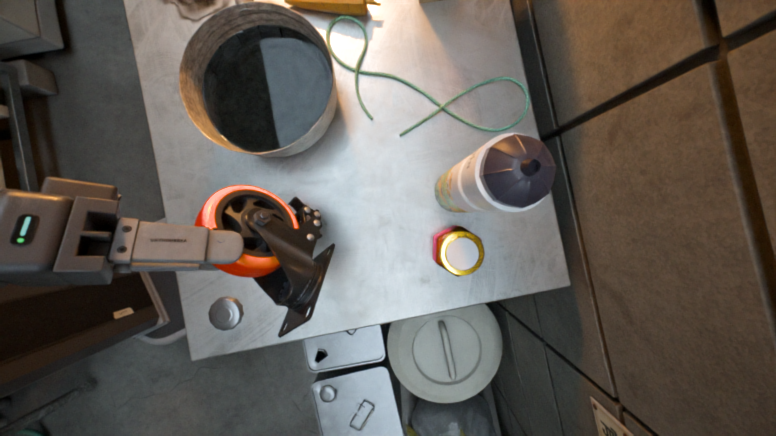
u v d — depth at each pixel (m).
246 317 0.409
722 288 0.242
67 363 0.689
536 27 0.425
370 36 0.419
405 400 1.194
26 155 1.099
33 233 0.168
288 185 0.414
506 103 0.417
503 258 0.411
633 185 0.305
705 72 0.223
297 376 1.196
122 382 1.195
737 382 0.247
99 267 0.182
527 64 0.456
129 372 1.196
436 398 0.824
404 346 0.815
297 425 1.191
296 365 1.197
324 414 0.855
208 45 0.360
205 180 0.414
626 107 0.295
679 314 0.284
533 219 0.413
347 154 0.415
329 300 0.410
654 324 0.315
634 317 0.341
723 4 0.205
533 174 0.196
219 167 0.414
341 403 0.856
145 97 0.417
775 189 0.198
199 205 0.413
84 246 0.195
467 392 0.819
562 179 0.426
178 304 0.956
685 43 0.232
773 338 0.217
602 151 0.338
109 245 0.197
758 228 0.218
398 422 0.855
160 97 0.417
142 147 1.219
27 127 1.221
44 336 0.660
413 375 0.813
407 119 0.416
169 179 0.414
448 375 0.815
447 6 0.420
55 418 1.192
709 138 0.229
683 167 0.252
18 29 1.059
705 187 0.238
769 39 0.186
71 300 0.737
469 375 0.810
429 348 0.816
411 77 0.418
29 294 0.670
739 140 0.219
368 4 0.405
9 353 0.599
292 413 1.192
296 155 0.415
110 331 0.785
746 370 0.238
